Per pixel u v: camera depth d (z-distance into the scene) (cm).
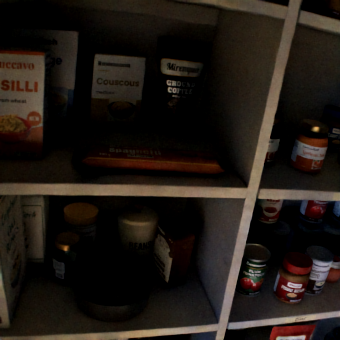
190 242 92.5
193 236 92.4
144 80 94.2
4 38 77.4
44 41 71.8
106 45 86.8
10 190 59.4
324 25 63.6
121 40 87.4
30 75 60.4
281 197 78.7
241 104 78.0
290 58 104.0
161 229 93.0
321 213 118.2
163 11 85.5
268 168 86.4
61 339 77.5
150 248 102.0
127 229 97.0
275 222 114.4
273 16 60.2
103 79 81.4
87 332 79.4
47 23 79.4
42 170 64.7
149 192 68.5
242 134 77.6
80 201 104.0
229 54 84.1
